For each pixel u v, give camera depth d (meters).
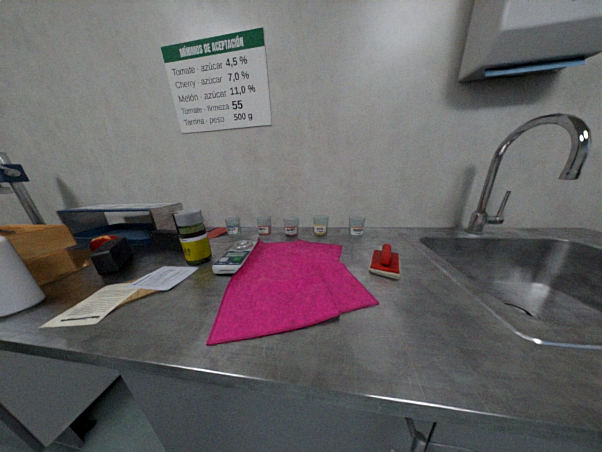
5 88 0.792
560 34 0.408
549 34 0.410
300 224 0.795
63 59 0.710
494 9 0.423
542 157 0.581
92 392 0.798
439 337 0.252
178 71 0.657
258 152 0.716
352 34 0.550
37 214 0.831
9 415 0.589
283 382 0.207
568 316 0.464
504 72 0.470
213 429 0.361
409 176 0.661
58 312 0.338
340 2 0.530
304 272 0.416
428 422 0.250
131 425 0.821
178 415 0.364
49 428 0.674
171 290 0.388
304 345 0.250
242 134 0.702
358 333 0.264
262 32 0.580
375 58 0.561
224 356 0.240
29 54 0.724
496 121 0.568
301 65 0.597
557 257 0.552
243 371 0.221
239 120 0.682
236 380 0.219
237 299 0.346
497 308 0.294
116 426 0.820
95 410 0.882
